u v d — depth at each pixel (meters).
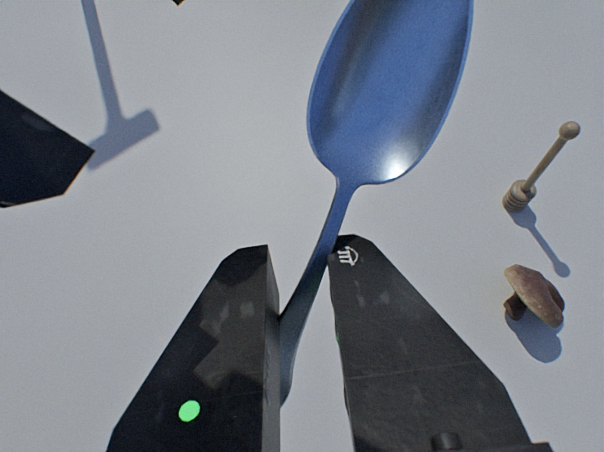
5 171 0.065
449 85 0.117
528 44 0.428
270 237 0.376
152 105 0.459
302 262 0.362
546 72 0.411
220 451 0.081
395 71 0.122
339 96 0.122
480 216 0.359
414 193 0.376
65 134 0.070
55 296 0.379
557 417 0.292
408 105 0.124
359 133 0.127
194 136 0.434
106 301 0.371
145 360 0.345
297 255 0.366
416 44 0.119
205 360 0.099
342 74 0.119
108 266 0.385
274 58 0.465
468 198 0.367
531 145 0.381
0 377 0.355
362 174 0.124
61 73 0.498
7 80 0.505
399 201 0.375
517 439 0.077
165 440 0.085
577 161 0.369
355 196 0.382
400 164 0.124
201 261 0.375
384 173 0.125
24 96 0.490
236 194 0.399
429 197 0.372
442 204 0.368
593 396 0.294
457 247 0.351
